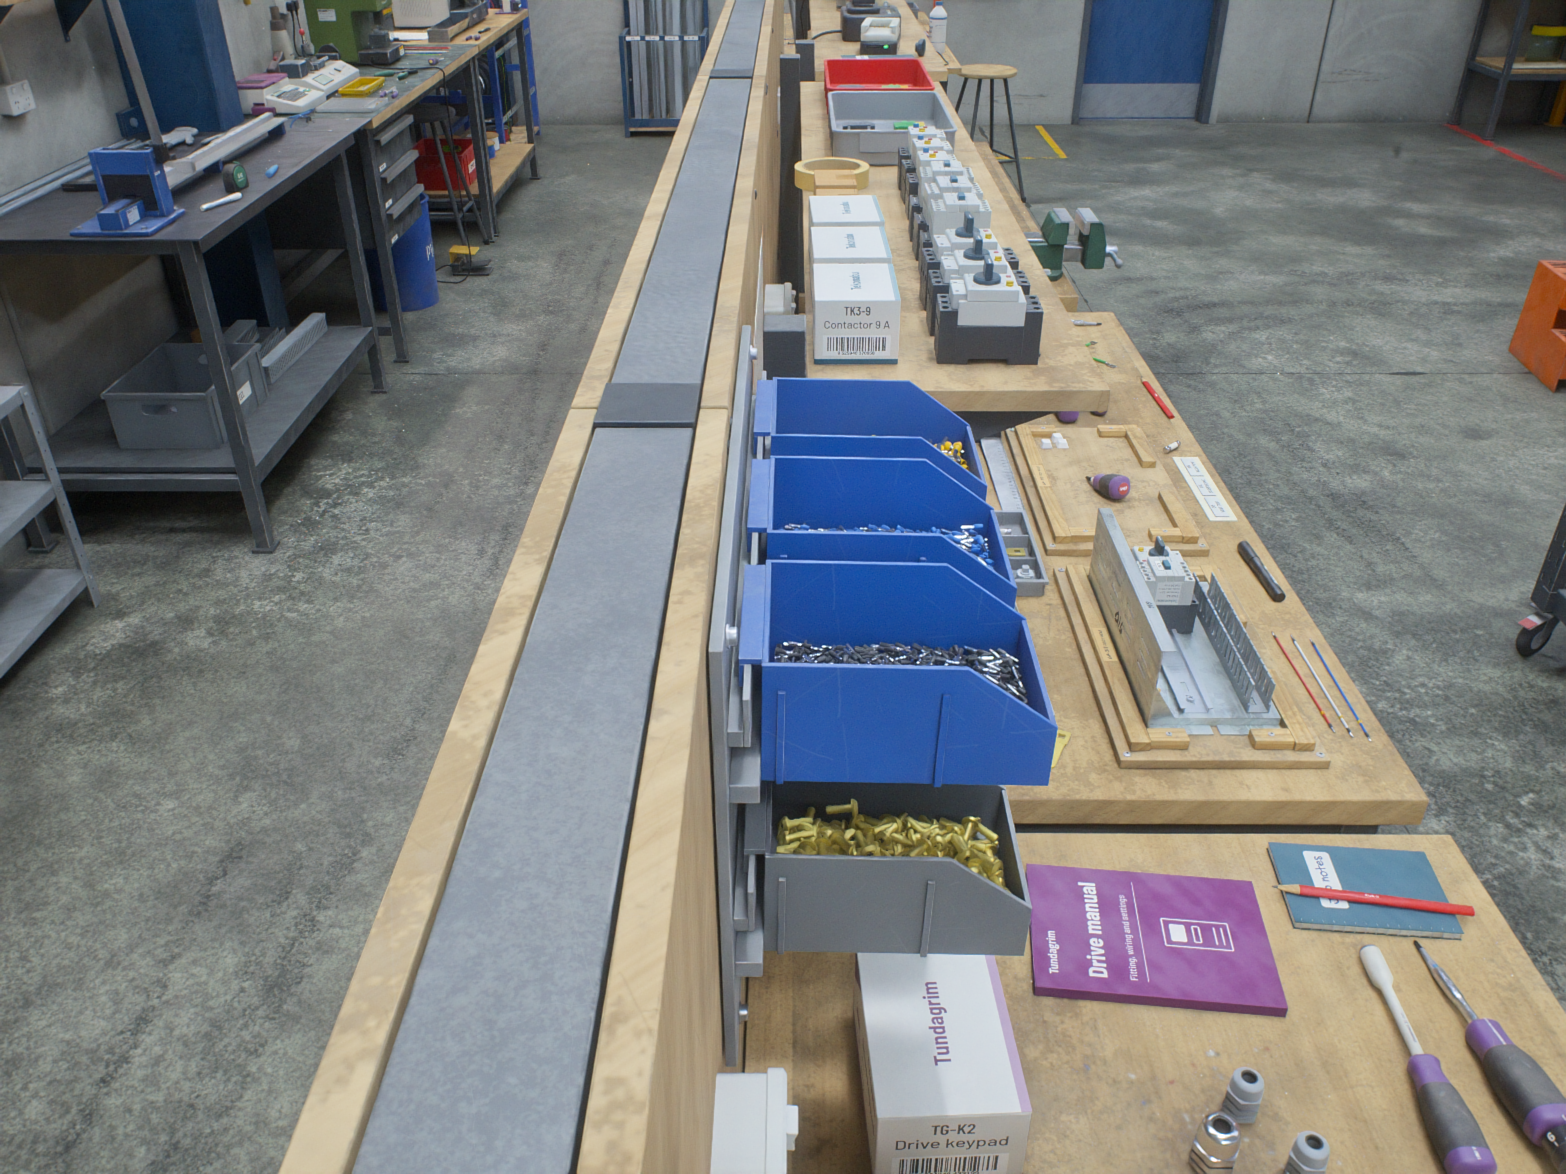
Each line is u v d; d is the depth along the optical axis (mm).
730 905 664
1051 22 8131
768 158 2006
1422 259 5827
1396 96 8349
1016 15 8111
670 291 974
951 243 1195
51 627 3203
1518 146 7827
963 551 741
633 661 544
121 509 3754
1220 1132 926
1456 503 3748
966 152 1818
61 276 3706
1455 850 1218
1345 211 6547
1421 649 3090
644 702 519
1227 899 1147
